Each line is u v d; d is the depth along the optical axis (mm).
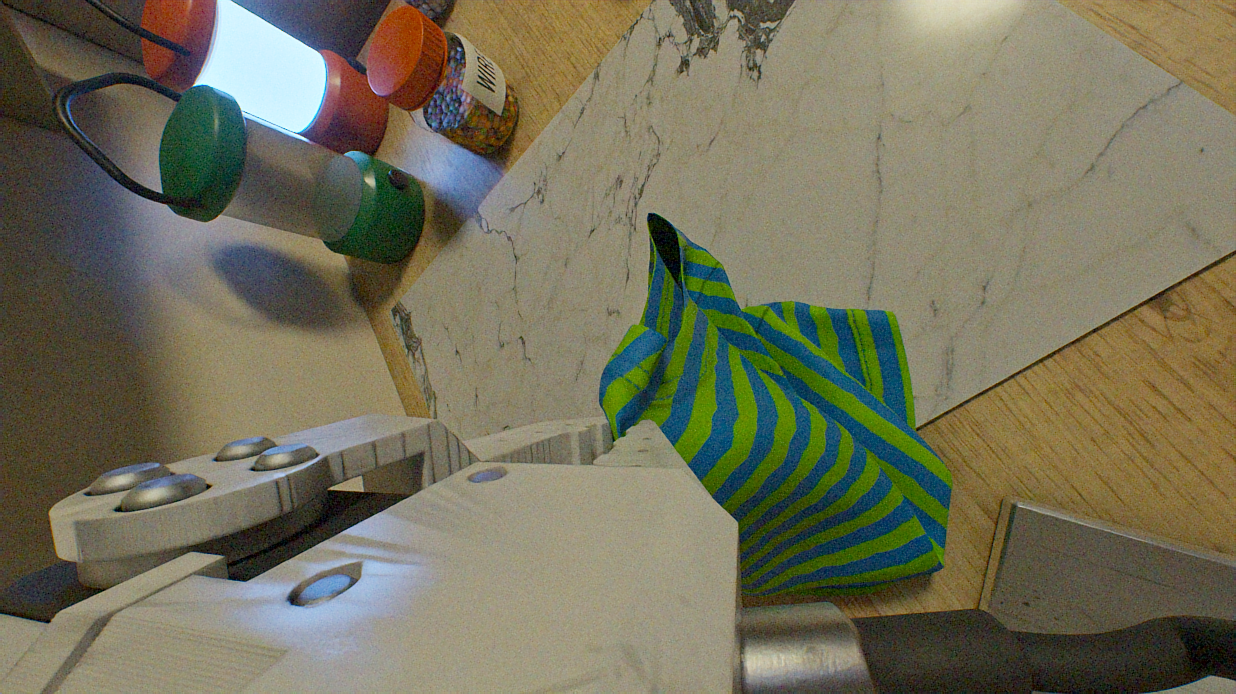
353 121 395
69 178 297
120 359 256
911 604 199
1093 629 160
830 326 214
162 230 322
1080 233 177
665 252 250
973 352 191
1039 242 183
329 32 455
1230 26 163
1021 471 183
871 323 204
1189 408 162
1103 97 176
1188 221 163
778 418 153
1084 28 180
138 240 305
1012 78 191
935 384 197
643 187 276
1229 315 159
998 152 191
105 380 245
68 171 299
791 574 193
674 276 257
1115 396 171
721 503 138
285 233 406
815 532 177
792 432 153
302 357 342
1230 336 158
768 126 241
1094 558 161
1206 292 162
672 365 143
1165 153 167
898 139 210
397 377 388
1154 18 173
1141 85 171
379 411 363
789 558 186
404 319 384
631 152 282
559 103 317
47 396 224
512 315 323
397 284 396
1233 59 162
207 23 303
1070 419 177
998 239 189
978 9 198
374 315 410
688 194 261
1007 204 189
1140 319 169
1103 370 173
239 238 366
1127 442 169
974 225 194
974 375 191
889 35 215
